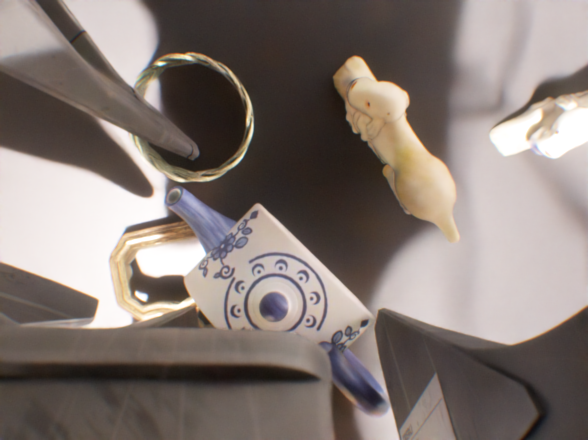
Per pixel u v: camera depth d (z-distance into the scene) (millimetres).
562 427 57
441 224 167
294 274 142
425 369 104
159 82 180
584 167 209
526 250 219
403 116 165
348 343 152
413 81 190
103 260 199
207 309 145
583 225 218
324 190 200
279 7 177
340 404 234
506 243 217
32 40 74
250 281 143
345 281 214
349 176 199
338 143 195
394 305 221
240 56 181
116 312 207
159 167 172
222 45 179
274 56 182
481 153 202
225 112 186
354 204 203
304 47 182
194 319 148
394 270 215
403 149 165
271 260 143
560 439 57
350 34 182
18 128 180
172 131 112
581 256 223
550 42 191
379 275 215
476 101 195
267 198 199
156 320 115
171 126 119
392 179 178
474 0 183
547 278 225
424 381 104
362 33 183
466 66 191
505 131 194
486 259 218
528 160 206
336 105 190
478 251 217
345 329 147
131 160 188
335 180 199
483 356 77
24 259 196
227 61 181
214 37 178
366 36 183
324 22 180
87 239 196
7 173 185
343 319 145
